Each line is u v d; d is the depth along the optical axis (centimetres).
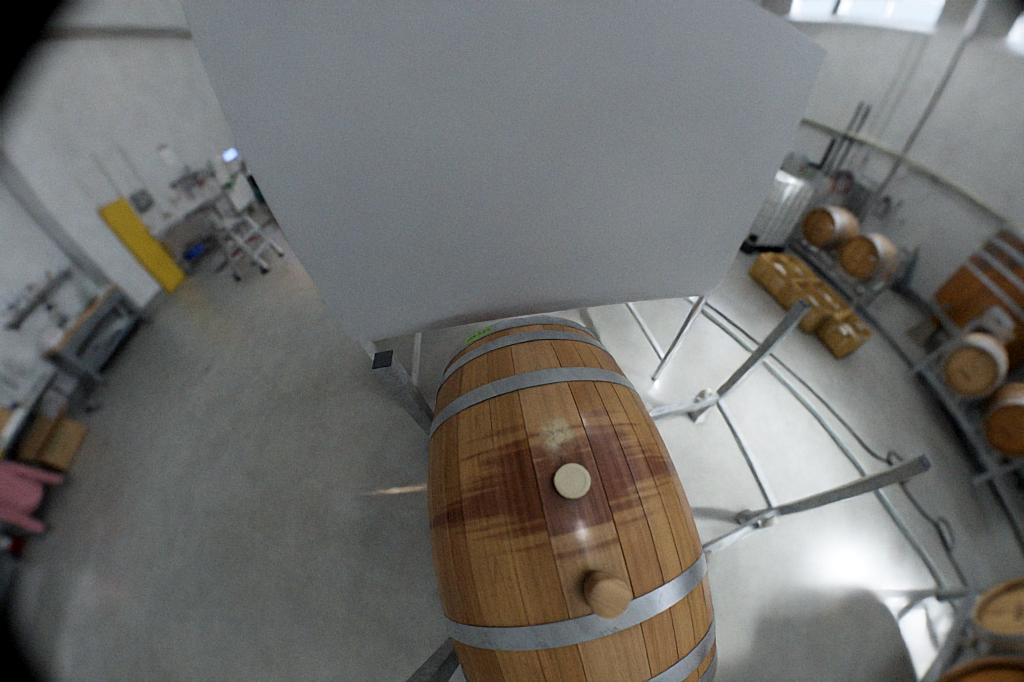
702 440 154.9
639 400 68.8
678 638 31.2
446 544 45.7
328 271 66.6
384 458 141.8
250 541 99.1
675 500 49.0
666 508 45.8
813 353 206.7
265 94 28.5
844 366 198.2
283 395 161.4
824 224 266.0
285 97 30.9
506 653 31.3
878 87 227.6
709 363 193.5
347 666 73.0
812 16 259.3
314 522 113.9
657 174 66.8
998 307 111.2
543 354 64.6
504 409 54.7
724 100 49.3
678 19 33.5
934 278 264.7
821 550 105.6
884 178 300.0
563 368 61.4
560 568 36.3
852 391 179.2
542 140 55.0
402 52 32.8
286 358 182.7
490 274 84.4
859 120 300.3
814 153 438.1
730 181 70.6
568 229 77.4
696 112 52.2
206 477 114.6
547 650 30.0
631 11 32.5
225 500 109.2
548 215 72.3
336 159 45.2
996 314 113.4
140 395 141.8
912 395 176.2
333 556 105.0
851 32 206.5
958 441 135.4
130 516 79.5
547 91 45.7
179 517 93.4
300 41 24.2
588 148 58.4
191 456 120.4
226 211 377.5
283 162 40.6
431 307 88.8
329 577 98.0
